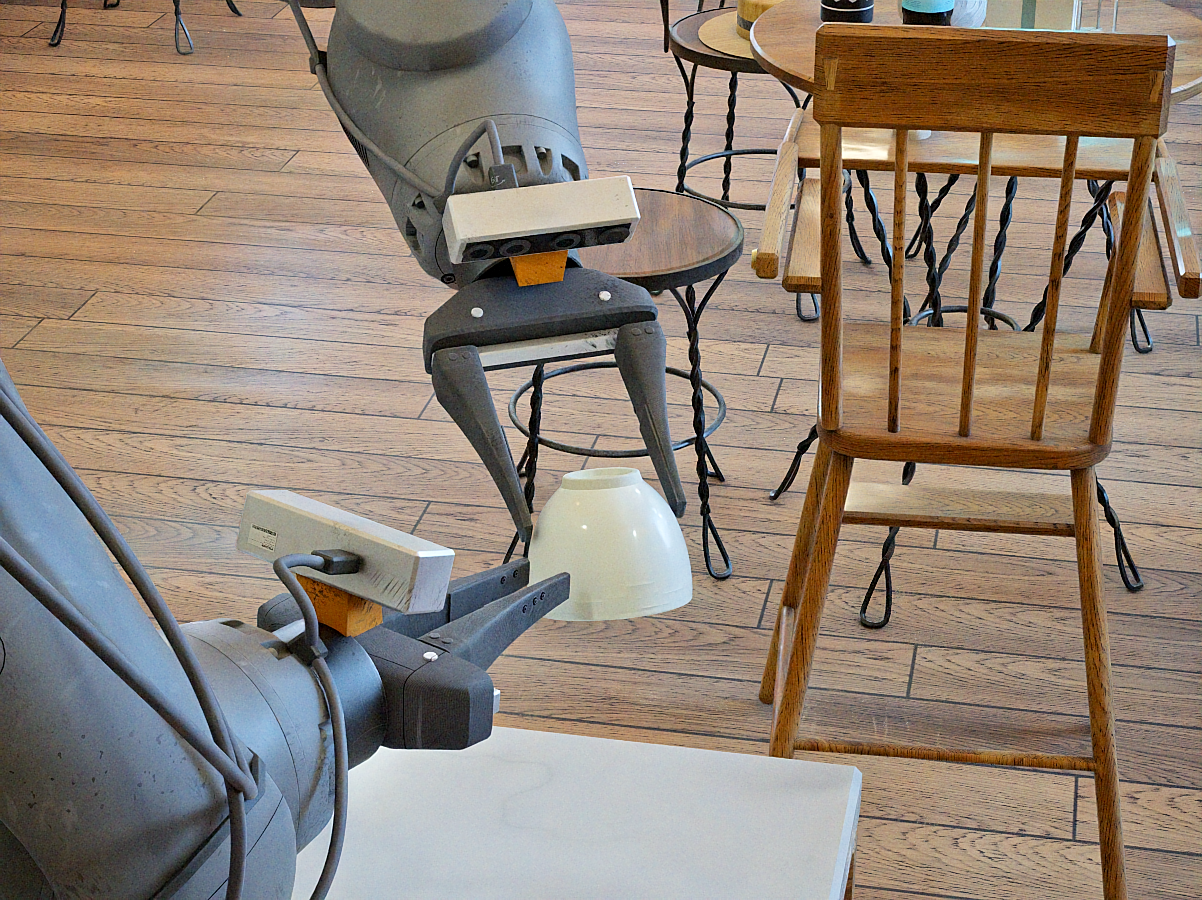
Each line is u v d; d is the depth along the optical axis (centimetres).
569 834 115.8
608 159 484.8
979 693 298.9
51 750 70.5
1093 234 445.2
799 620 246.4
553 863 113.7
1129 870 265.2
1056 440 236.5
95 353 396.2
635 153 488.1
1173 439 365.2
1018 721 293.0
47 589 56.5
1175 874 264.5
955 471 355.4
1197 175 474.9
